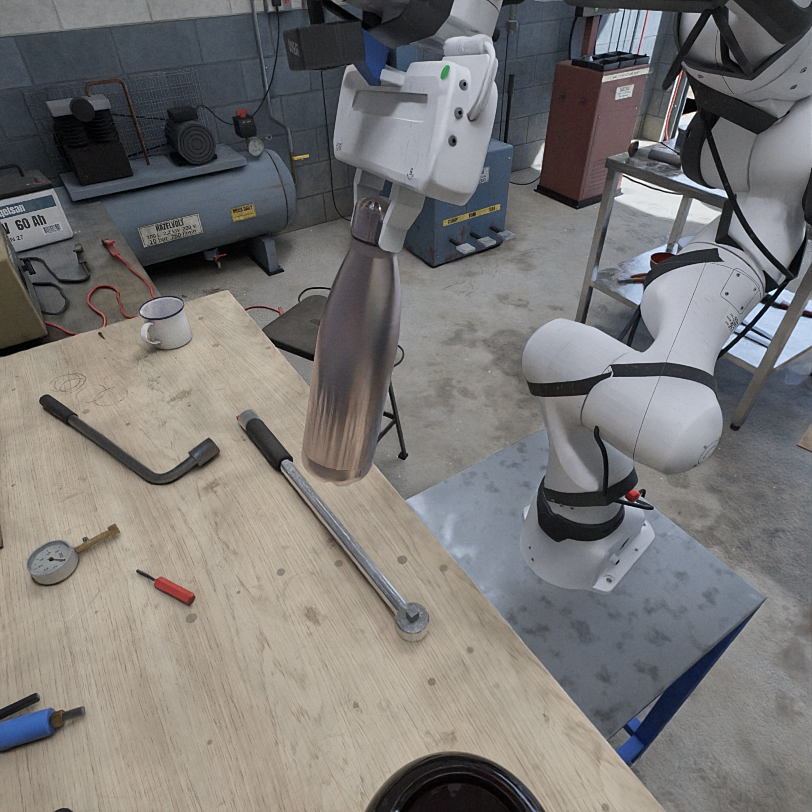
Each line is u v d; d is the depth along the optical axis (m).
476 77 0.315
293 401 1.024
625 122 3.711
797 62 0.506
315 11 0.352
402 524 0.813
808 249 3.393
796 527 1.872
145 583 0.748
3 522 0.827
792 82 0.530
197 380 1.076
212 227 2.904
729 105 0.577
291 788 0.569
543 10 3.840
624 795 0.560
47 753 0.596
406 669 0.657
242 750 0.595
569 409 0.674
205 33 2.836
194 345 1.164
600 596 0.835
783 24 0.414
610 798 0.558
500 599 0.833
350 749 0.595
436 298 3.028
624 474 0.723
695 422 0.576
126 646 0.683
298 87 3.228
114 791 0.569
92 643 0.686
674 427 0.581
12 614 0.717
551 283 3.131
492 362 2.588
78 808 0.559
